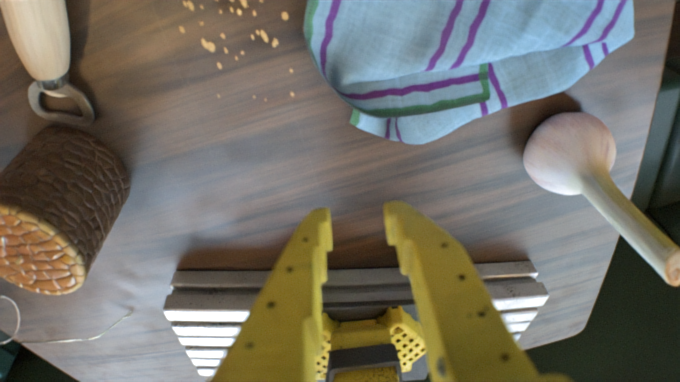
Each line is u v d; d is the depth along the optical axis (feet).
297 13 0.591
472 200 0.883
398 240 0.319
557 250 1.036
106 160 0.708
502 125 0.751
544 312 1.269
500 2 0.543
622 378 1.795
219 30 0.599
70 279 0.614
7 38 0.560
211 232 0.902
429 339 0.250
